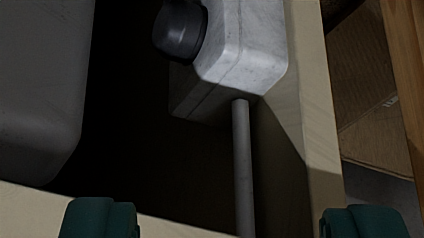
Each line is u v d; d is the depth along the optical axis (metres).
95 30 0.982
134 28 0.804
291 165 0.417
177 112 0.499
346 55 0.821
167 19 0.483
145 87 0.710
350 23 0.820
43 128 0.486
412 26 0.515
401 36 0.523
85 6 0.555
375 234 0.104
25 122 0.484
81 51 0.531
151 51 0.723
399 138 0.913
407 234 0.105
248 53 0.448
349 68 0.815
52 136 0.487
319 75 0.443
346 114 0.813
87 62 0.532
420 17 0.509
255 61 0.449
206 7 0.491
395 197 1.189
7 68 0.501
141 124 0.691
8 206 0.293
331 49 0.843
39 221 0.293
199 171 0.535
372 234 0.104
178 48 0.481
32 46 0.517
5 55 0.506
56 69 0.512
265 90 0.469
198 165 0.540
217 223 0.485
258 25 0.463
